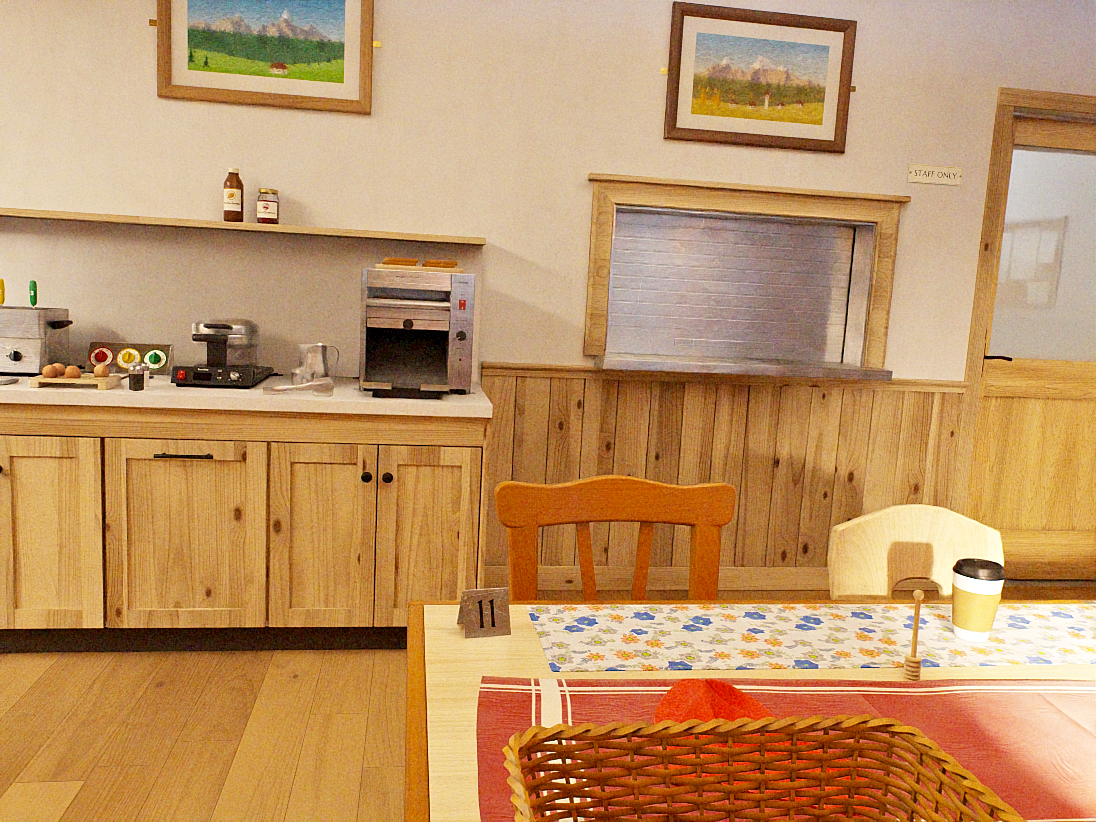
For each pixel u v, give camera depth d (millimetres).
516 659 1089
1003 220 3796
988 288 3697
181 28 3105
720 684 997
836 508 3738
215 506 2725
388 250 3317
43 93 3079
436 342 3218
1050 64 3612
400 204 3311
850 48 3453
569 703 978
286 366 3322
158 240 3192
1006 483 3996
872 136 3544
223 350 2862
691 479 3622
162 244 3196
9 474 2615
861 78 3503
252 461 2714
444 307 2814
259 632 2859
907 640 1217
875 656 1155
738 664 1106
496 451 3484
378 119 3256
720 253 3683
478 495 2835
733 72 3414
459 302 2925
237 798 2050
